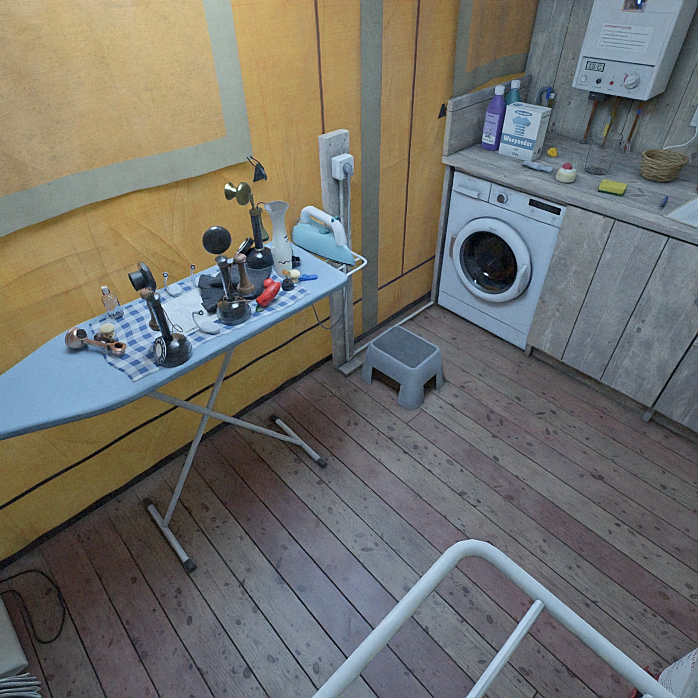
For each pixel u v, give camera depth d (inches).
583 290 79.05
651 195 72.22
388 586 63.43
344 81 66.68
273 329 80.83
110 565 66.34
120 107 48.23
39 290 51.82
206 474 77.29
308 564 65.90
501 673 55.76
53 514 67.70
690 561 65.15
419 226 96.68
